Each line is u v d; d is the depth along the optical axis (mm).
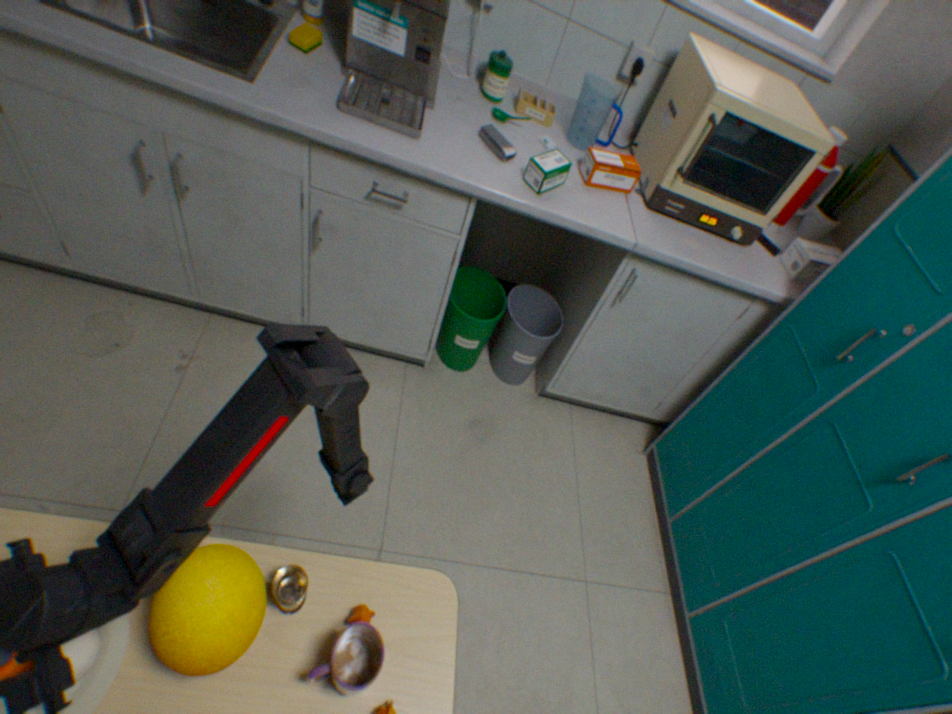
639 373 1947
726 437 1688
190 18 1442
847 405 1278
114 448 1469
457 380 2046
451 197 1387
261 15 1431
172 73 1135
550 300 2022
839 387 1308
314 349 555
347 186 1368
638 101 1731
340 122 1258
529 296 2047
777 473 1455
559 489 1934
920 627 1039
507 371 2063
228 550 664
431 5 1256
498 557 1701
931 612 1025
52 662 525
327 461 754
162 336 1705
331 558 815
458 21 1563
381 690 741
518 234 2137
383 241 1504
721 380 1762
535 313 2096
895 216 1242
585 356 1878
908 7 1524
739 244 1668
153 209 1436
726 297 1641
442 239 1494
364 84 1384
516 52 1625
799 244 1639
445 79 1571
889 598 1105
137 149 1266
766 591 1422
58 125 1261
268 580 766
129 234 1504
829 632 1223
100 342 1622
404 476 1740
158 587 520
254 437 494
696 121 1361
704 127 1363
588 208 1452
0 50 1135
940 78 1670
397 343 1846
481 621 1568
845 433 1270
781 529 1408
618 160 1516
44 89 1197
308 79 1310
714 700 1542
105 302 1700
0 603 441
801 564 1326
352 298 1681
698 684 1638
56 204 1433
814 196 1990
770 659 1372
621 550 1883
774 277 1628
